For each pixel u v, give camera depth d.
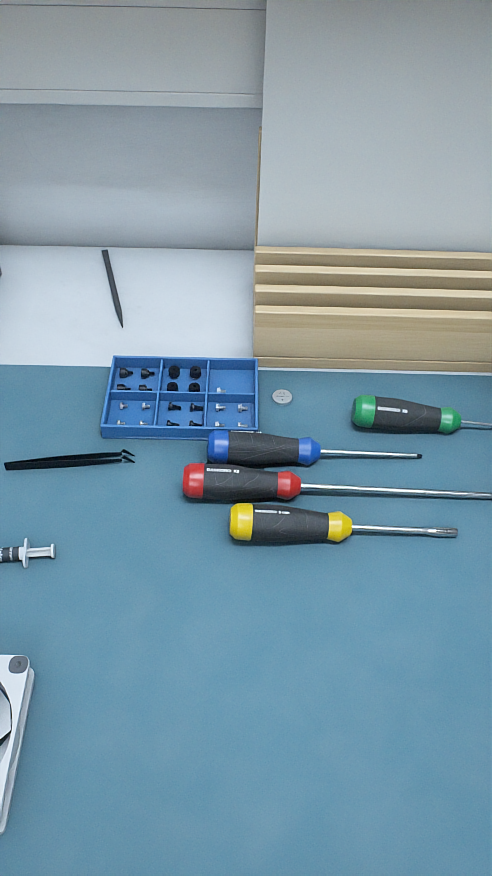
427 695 0.587
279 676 0.595
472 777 0.547
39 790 0.534
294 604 0.637
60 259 0.946
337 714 0.576
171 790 0.537
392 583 0.652
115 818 0.524
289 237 0.847
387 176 0.800
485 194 0.812
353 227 0.839
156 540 0.675
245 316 0.882
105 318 0.874
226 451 0.710
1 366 0.815
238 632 0.619
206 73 0.755
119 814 0.525
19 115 0.850
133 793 0.535
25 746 0.554
